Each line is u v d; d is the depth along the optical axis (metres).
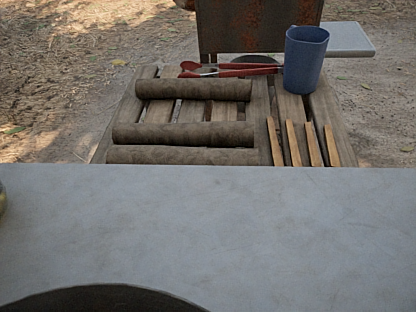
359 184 0.286
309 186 0.287
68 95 1.822
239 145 0.617
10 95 1.847
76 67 2.060
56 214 0.277
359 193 0.279
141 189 0.293
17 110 1.731
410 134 1.452
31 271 0.239
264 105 0.737
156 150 0.561
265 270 0.232
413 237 0.246
